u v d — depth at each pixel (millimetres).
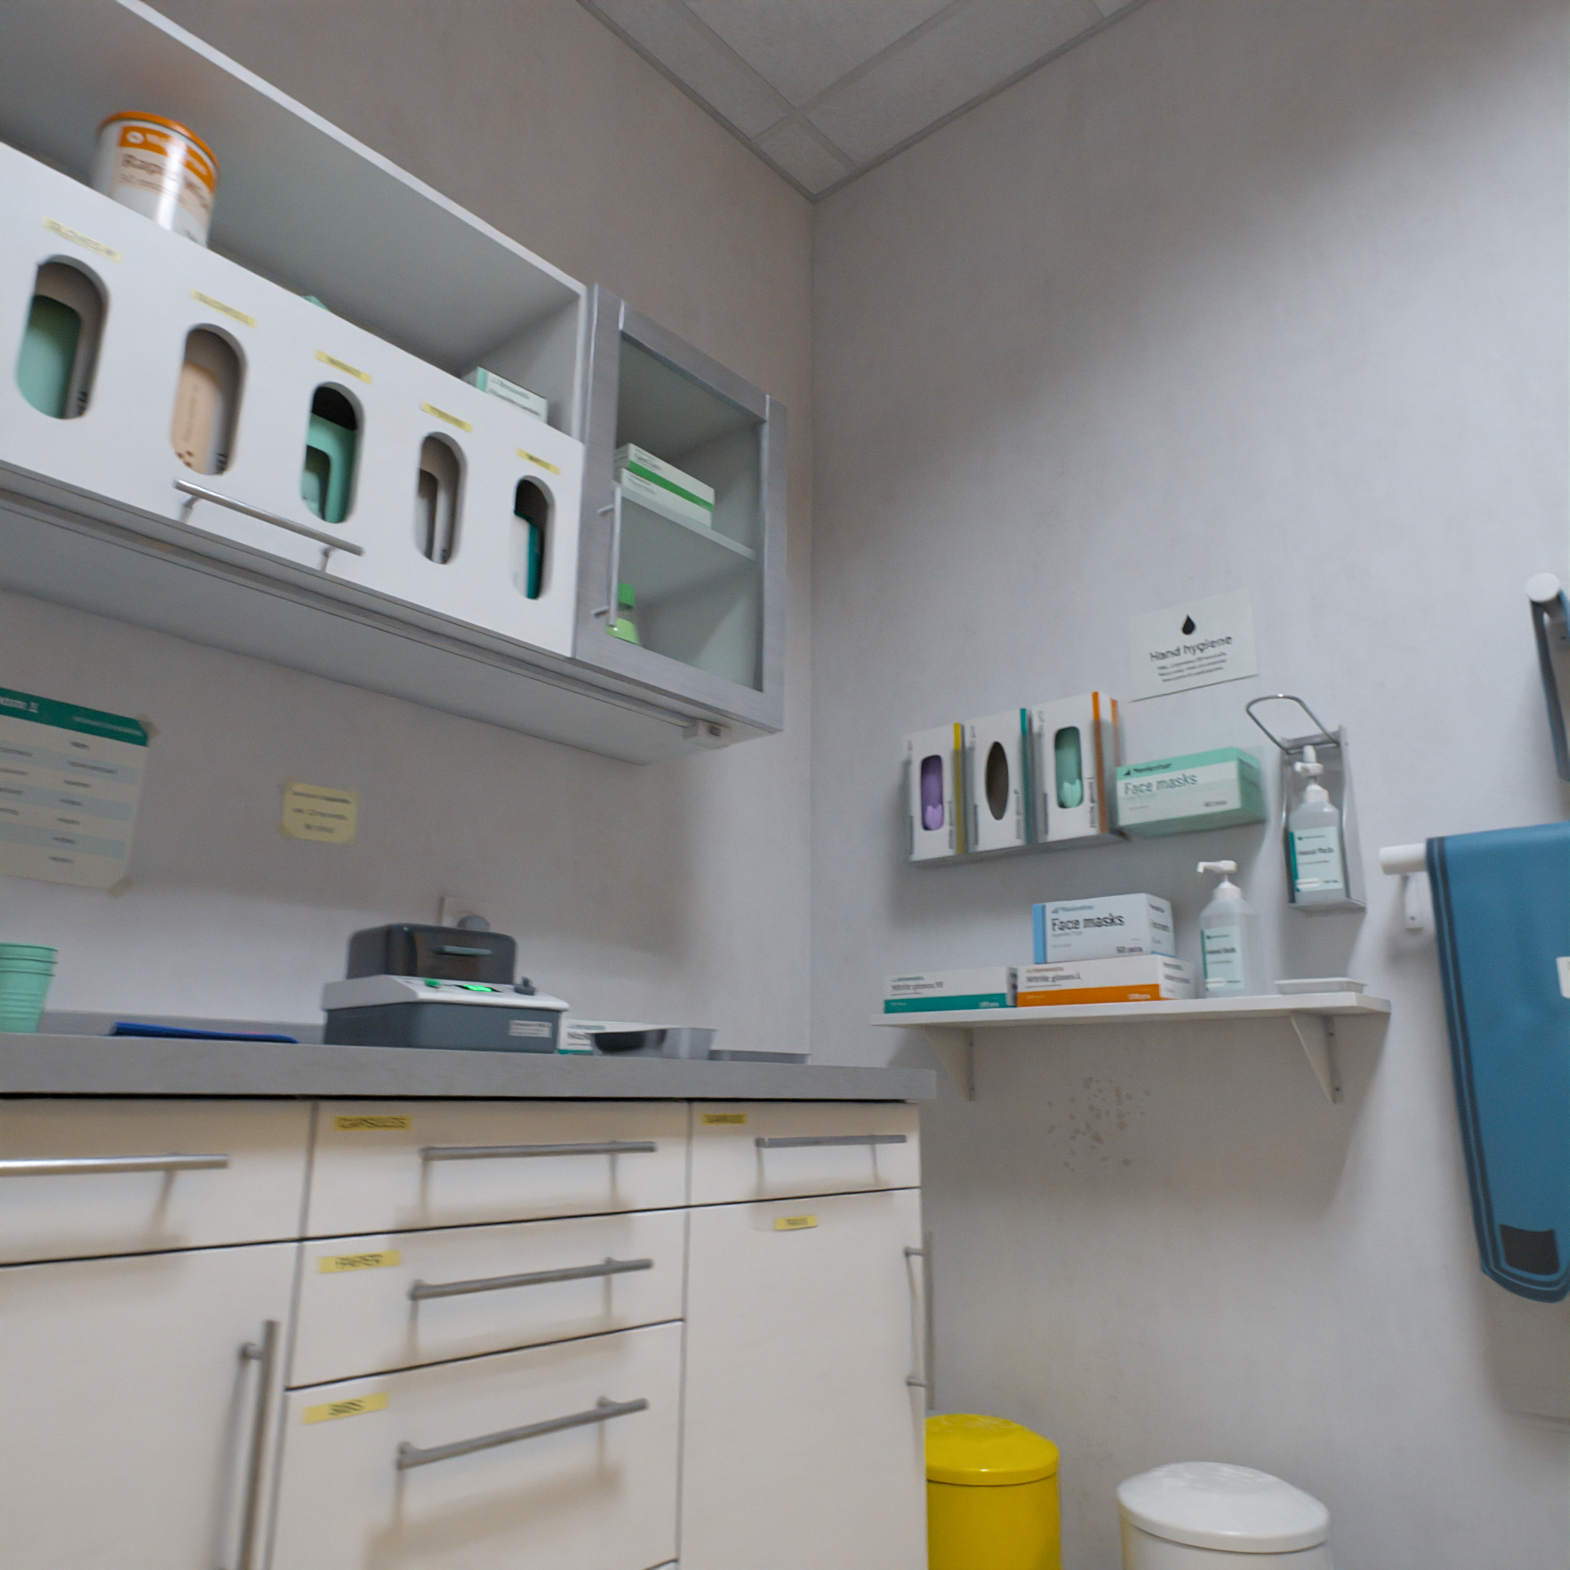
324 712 1659
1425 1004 1636
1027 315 2330
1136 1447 1769
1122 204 2235
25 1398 791
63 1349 812
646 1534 1149
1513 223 1767
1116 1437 1790
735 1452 1250
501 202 2066
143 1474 836
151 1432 844
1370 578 1799
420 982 1304
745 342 2529
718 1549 1212
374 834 1686
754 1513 1257
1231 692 1906
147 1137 873
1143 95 2254
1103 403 2174
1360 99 1965
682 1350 1224
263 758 1582
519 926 1848
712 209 2517
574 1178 1153
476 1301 1052
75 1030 1344
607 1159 1186
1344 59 1998
